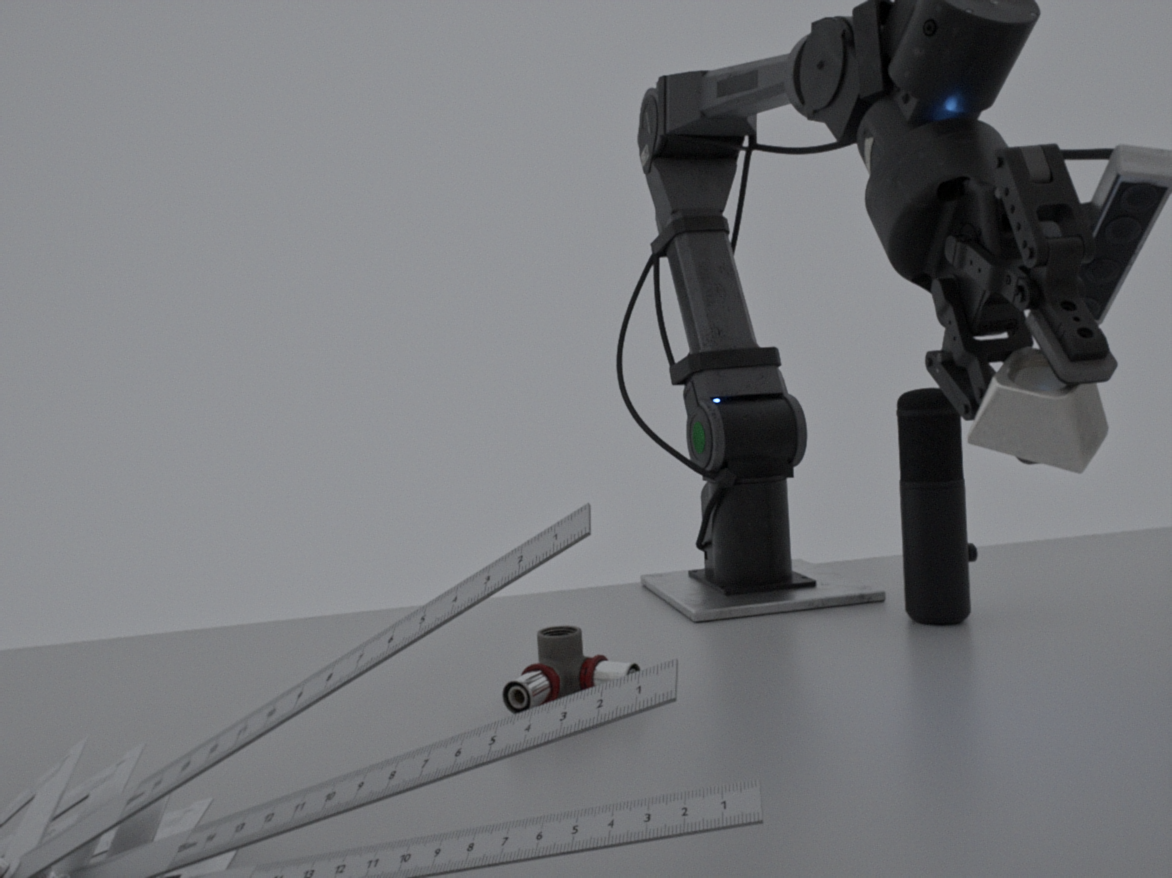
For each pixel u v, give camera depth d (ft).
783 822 1.182
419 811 1.281
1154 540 2.886
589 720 0.714
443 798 1.318
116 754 1.580
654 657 1.951
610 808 0.816
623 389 2.638
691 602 2.310
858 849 1.103
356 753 1.512
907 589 2.097
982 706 1.548
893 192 1.520
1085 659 1.762
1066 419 1.201
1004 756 1.342
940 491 2.026
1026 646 1.867
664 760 1.404
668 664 0.732
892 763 1.342
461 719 1.643
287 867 0.876
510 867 1.111
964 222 1.440
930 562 2.042
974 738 1.415
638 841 0.768
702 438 2.428
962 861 1.062
